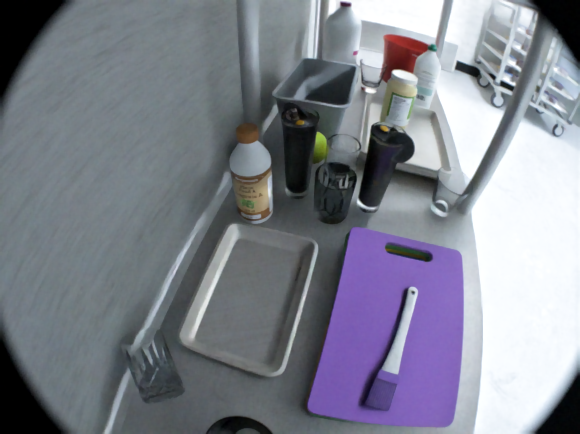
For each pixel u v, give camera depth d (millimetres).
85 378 257
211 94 480
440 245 525
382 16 1726
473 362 371
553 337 580
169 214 448
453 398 304
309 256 486
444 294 415
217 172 599
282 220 552
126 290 357
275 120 776
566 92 1258
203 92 450
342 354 358
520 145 1272
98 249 289
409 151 433
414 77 641
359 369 343
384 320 390
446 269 445
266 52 674
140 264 387
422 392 316
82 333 261
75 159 226
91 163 252
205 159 531
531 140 1343
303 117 471
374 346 364
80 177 239
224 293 442
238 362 355
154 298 438
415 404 305
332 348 363
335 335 376
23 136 149
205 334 395
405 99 658
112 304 325
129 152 314
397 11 1653
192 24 342
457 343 360
